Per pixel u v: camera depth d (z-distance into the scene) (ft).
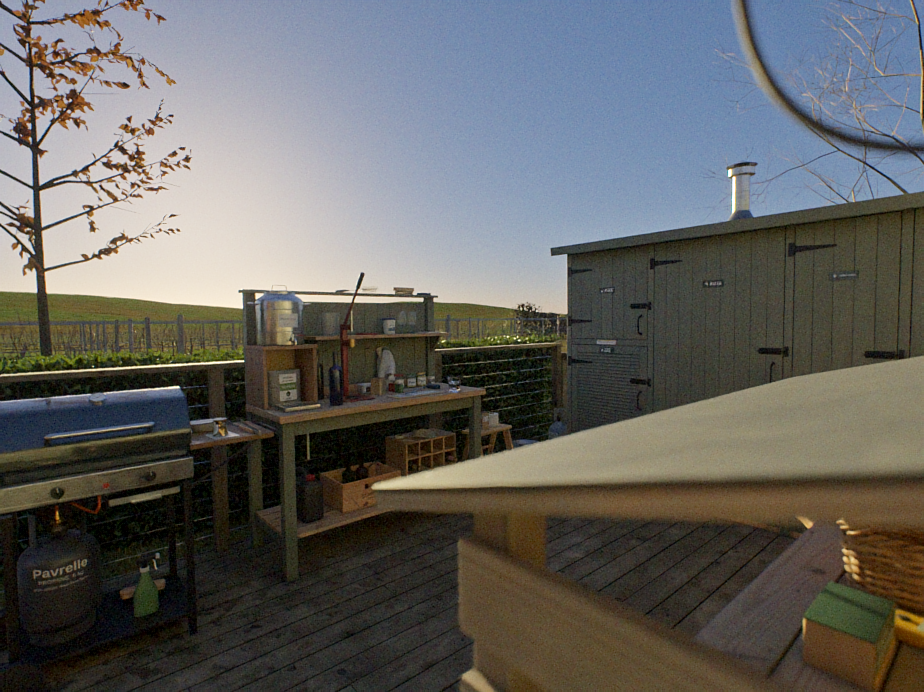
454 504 1.187
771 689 0.793
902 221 8.273
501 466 1.366
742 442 0.985
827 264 9.076
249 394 9.227
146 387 10.294
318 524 8.863
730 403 2.226
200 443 6.946
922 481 0.558
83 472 6.060
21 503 5.562
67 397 6.395
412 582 8.229
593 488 0.889
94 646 6.164
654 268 11.625
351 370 10.888
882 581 2.551
